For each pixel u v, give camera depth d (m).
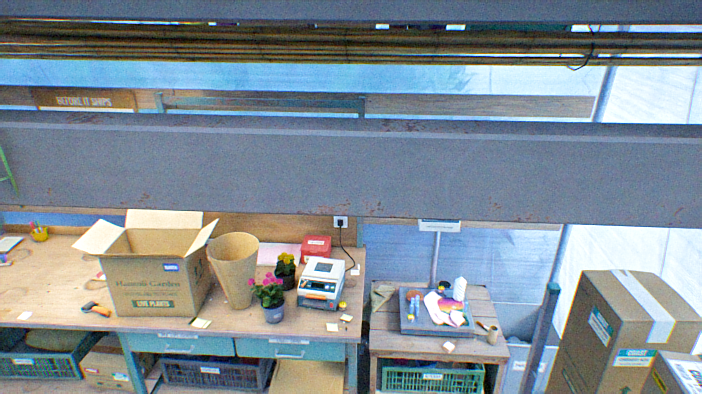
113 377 2.513
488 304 2.670
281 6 0.280
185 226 2.236
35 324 2.147
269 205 0.350
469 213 0.341
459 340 2.408
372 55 0.803
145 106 2.465
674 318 1.036
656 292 1.123
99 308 2.168
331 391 2.500
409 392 2.629
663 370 0.926
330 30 0.788
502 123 0.336
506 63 0.840
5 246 2.708
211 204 0.354
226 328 2.105
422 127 0.327
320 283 2.196
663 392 0.920
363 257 2.632
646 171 0.316
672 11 0.267
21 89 2.469
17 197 0.363
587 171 0.319
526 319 2.831
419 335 2.440
